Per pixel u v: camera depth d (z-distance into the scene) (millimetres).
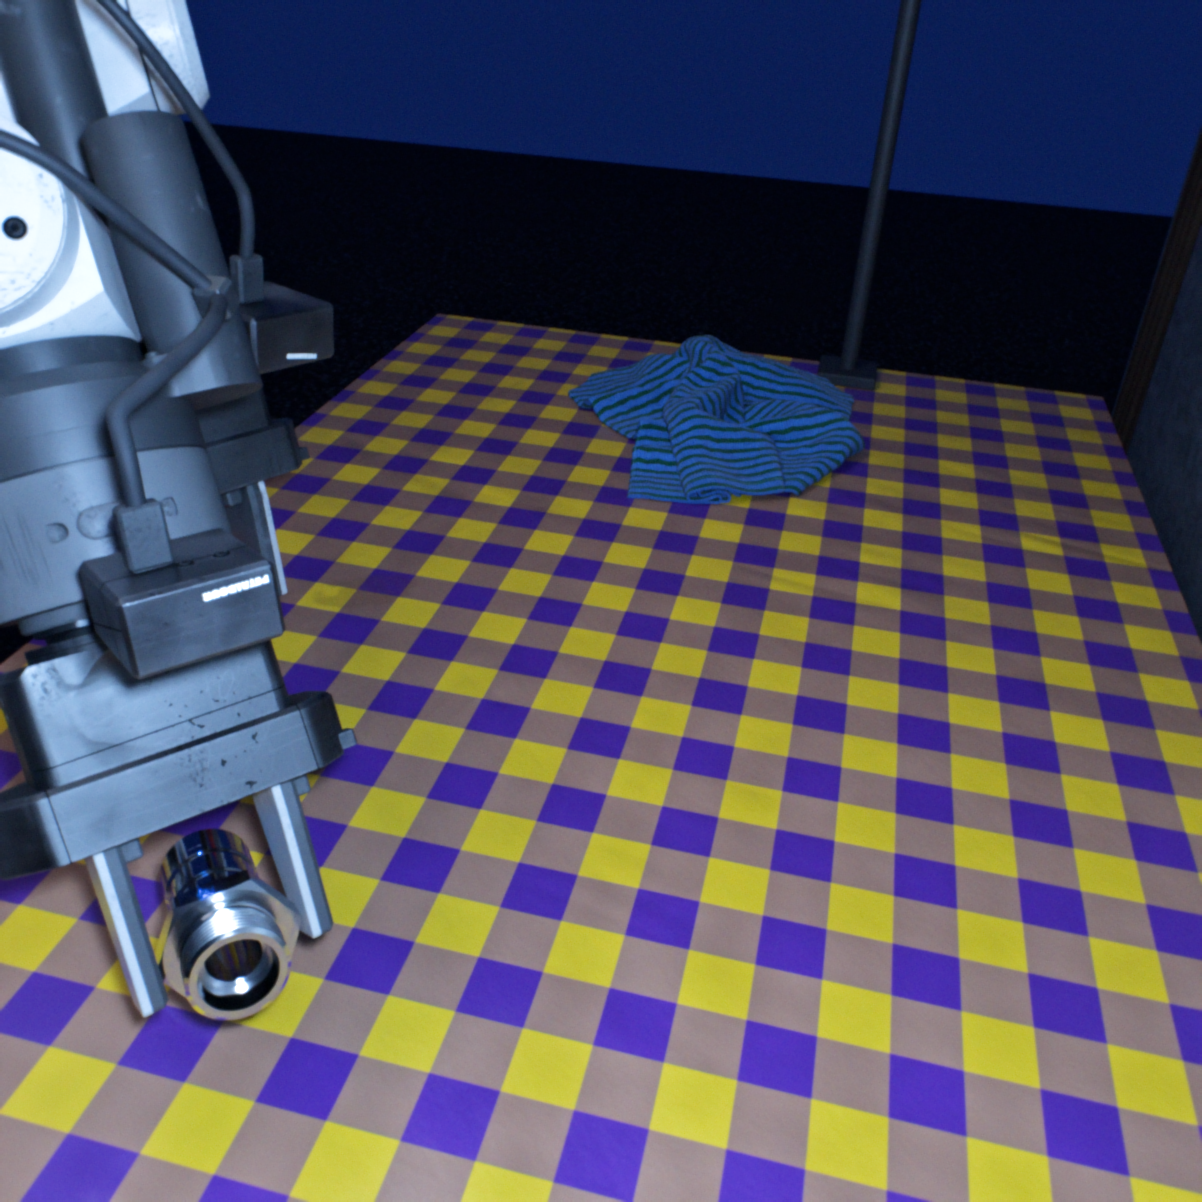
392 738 629
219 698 379
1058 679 710
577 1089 447
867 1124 440
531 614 746
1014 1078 461
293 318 441
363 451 954
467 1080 448
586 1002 483
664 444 984
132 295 378
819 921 528
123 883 367
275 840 412
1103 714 680
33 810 345
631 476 930
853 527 876
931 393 1138
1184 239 1434
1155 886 558
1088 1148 435
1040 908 542
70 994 474
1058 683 706
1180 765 641
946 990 497
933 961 511
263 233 4662
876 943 518
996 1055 470
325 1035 463
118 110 461
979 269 4708
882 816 593
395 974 491
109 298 356
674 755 628
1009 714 676
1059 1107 450
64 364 354
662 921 524
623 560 814
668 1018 478
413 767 609
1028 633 755
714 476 898
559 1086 448
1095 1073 464
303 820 402
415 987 485
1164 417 1389
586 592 774
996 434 1053
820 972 503
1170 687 708
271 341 437
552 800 591
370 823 570
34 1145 417
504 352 1183
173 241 371
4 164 323
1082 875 562
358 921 515
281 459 542
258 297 445
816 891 544
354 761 611
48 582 342
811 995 491
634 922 522
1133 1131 443
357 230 4776
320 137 6584
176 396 371
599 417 1031
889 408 1097
